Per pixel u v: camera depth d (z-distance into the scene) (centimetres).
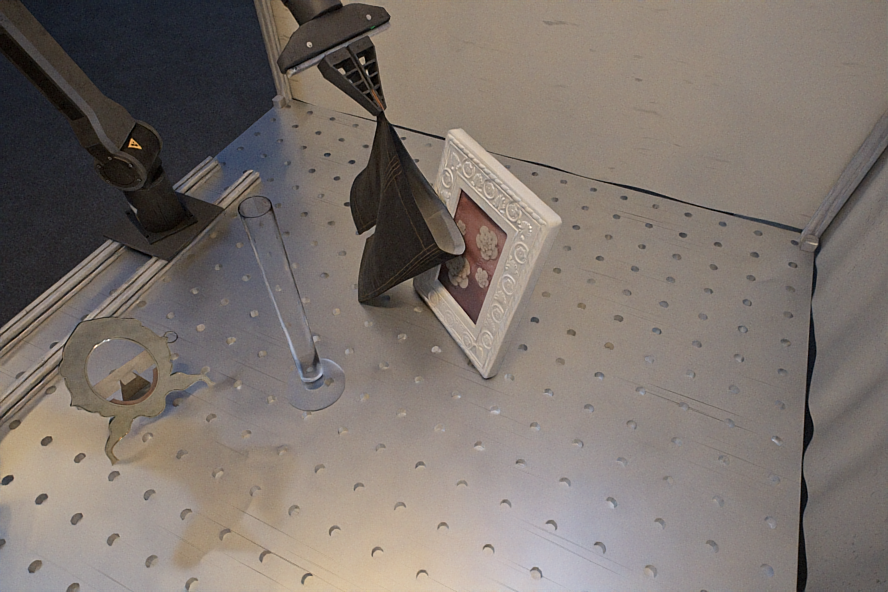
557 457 65.6
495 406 70.0
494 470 64.7
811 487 62.4
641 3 76.0
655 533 60.2
